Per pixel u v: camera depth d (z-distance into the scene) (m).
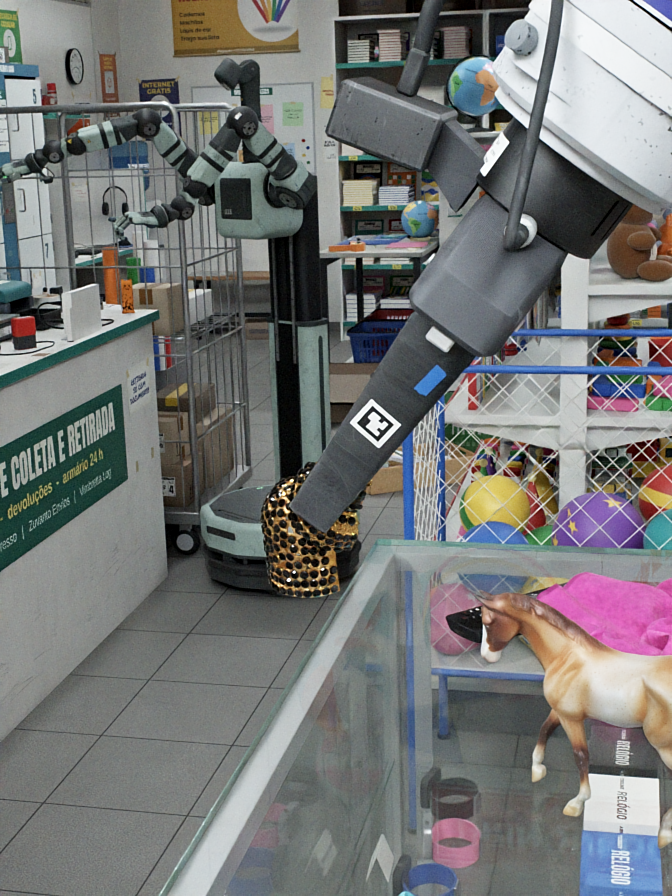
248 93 4.029
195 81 9.301
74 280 5.173
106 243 8.410
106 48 9.117
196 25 9.193
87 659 3.788
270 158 3.808
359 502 0.565
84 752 3.225
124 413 4.048
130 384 4.088
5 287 3.890
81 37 8.706
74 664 3.725
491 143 7.063
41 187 7.032
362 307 7.921
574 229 0.500
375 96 0.507
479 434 5.907
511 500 2.921
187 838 2.821
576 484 3.060
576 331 2.930
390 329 7.481
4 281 3.989
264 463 5.897
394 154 0.511
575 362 2.993
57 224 7.210
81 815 2.930
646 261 2.970
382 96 0.506
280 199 3.956
